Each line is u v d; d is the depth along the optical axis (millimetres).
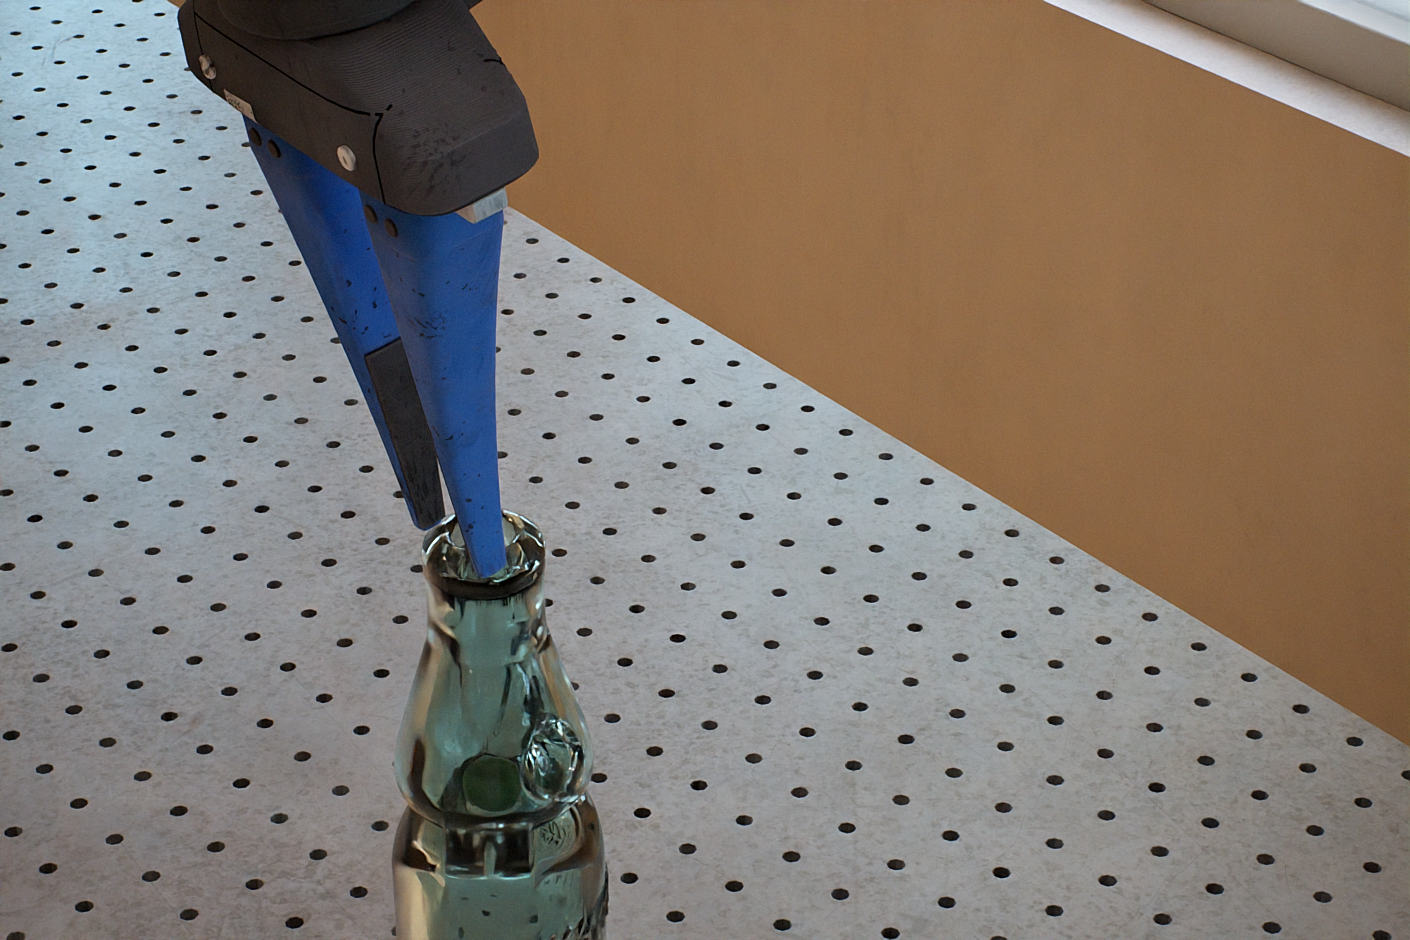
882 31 2167
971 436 2244
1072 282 2091
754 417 1242
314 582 1133
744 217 2387
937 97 2142
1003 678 1079
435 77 615
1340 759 1037
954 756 1038
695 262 2466
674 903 969
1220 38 1960
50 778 1026
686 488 1192
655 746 1043
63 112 1507
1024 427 2189
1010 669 1083
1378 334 1872
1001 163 2110
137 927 958
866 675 1080
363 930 957
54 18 1614
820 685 1075
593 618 1112
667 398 1255
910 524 1169
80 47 1579
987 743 1044
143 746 1042
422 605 1119
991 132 2107
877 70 2187
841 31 2206
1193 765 1033
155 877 985
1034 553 1151
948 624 1109
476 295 659
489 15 2595
